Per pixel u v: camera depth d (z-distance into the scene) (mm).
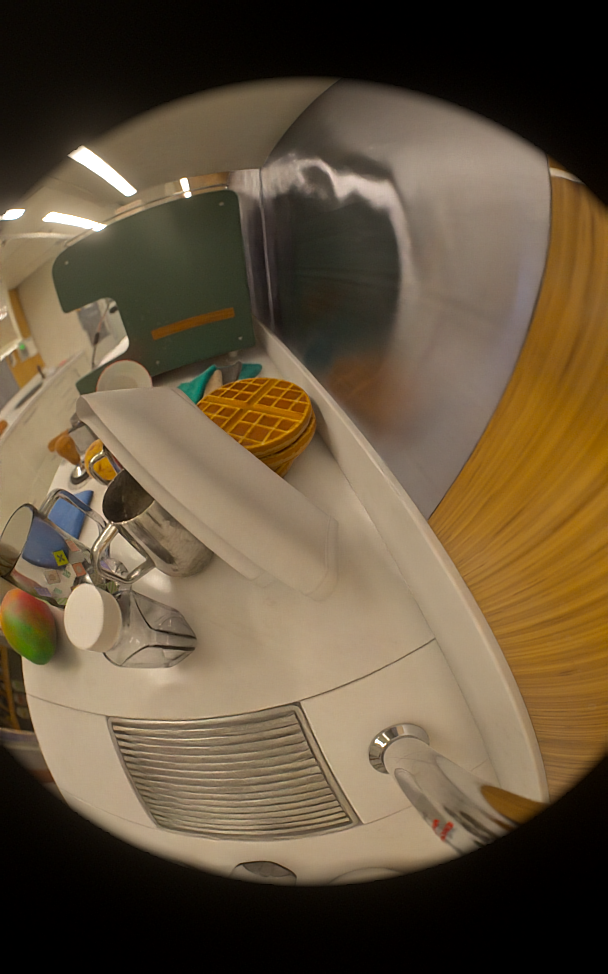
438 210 59
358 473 273
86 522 276
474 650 128
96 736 84
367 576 234
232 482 166
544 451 73
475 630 127
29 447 887
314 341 294
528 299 52
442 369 120
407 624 198
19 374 982
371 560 245
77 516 268
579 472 57
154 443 129
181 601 216
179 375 577
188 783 87
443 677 157
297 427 279
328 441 344
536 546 85
